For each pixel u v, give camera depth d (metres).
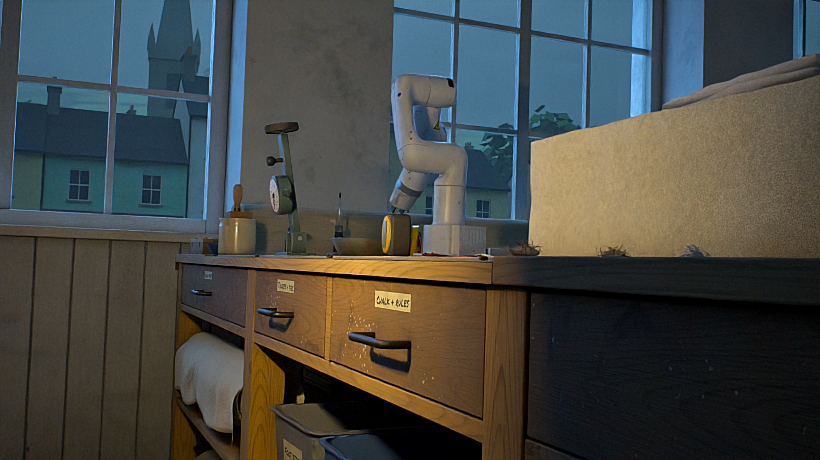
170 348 2.712
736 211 0.845
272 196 1.532
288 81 2.897
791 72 0.876
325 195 2.940
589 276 0.587
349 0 2.997
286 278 1.396
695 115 0.906
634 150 0.992
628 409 0.559
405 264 0.895
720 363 0.484
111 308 2.642
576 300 0.620
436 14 3.463
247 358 1.633
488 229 2.811
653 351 0.538
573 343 0.621
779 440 0.443
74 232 2.580
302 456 1.409
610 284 0.564
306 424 1.603
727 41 3.723
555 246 1.138
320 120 2.940
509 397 0.699
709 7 3.686
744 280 0.455
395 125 2.029
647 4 3.934
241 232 2.174
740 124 0.849
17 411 2.524
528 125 3.627
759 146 0.823
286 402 1.718
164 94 3.009
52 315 2.571
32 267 2.552
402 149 1.986
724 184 0.864
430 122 2.189
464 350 0.784
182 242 2.713
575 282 0.602
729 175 0.858
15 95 2.809
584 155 1.087
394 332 0.946
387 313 0.968
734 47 3.739
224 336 2.783
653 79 3.888
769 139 0.812
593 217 1.059
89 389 2.609
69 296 2.593
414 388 0.887
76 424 2.591
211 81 3.072
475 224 2.803
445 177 2.004
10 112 2.801
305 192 2.910
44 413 2.554
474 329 0.767
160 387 2.695
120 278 2.655
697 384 0.500
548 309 0.655
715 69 3.690
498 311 0.724
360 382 1.041
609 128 1.041
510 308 0.705
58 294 2.580
